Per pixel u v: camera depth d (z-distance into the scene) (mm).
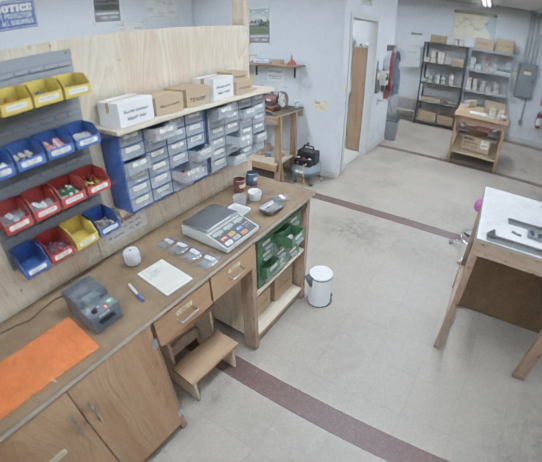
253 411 1849
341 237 3380
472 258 1781
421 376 2004
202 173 1836
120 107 1229
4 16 2631
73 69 1171
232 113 1835
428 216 3729
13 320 1212
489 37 5931
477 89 6450
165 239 1709
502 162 5355
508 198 2126
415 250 3176
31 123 1100
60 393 977
